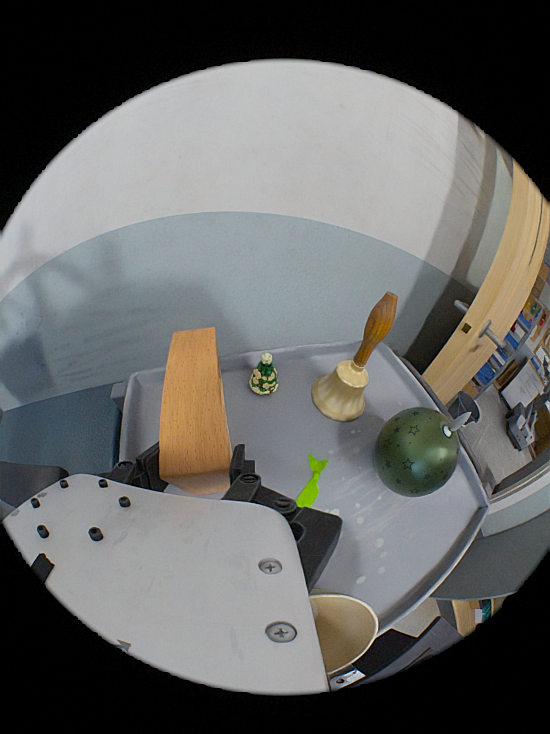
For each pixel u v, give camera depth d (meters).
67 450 0.147
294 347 0.288
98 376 0.263
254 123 0.081
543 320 0.925
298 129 0.097
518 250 0.096
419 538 0.134
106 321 0.207
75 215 0.072
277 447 0.203
